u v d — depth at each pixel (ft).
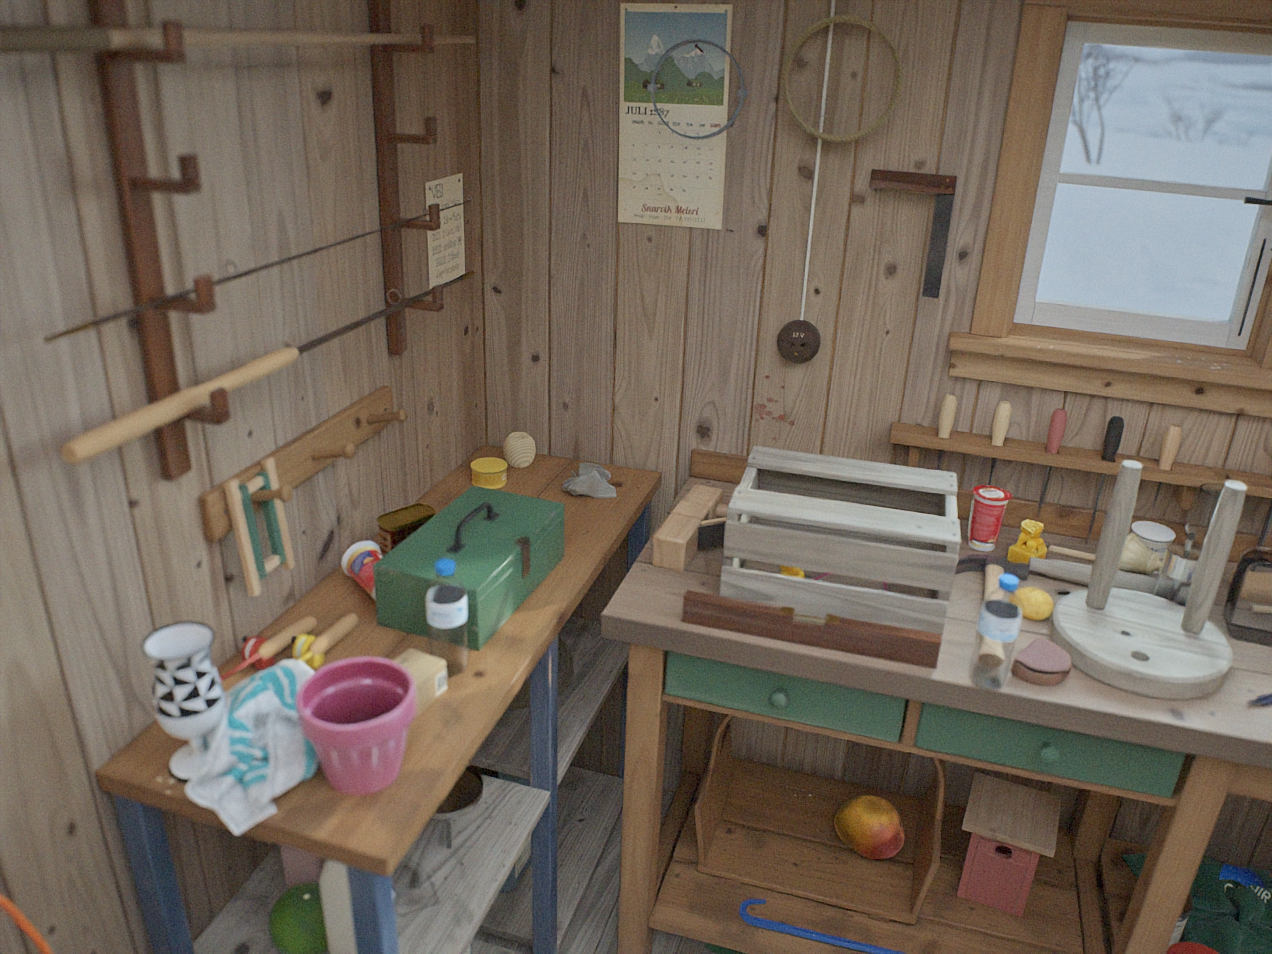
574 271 6.732
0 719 3.560
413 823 3.886
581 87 6.242
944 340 6.182
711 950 6.790
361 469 5.794
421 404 6.374
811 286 6.298
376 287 5.637
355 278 5.418
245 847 5.195
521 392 7.197
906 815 7.114
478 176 6.632
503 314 7.000
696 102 6.061
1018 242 5.788
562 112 6.338
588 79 6.210
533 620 5.238
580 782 8.004
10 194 3.273
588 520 6.316
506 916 6.753
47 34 3.063
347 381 5.504
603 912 7.061
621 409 7.023
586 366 6.977
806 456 5.877
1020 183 5.662
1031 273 6.129
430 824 5.558
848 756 7.582
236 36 3.906
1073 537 6.351
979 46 5.499
